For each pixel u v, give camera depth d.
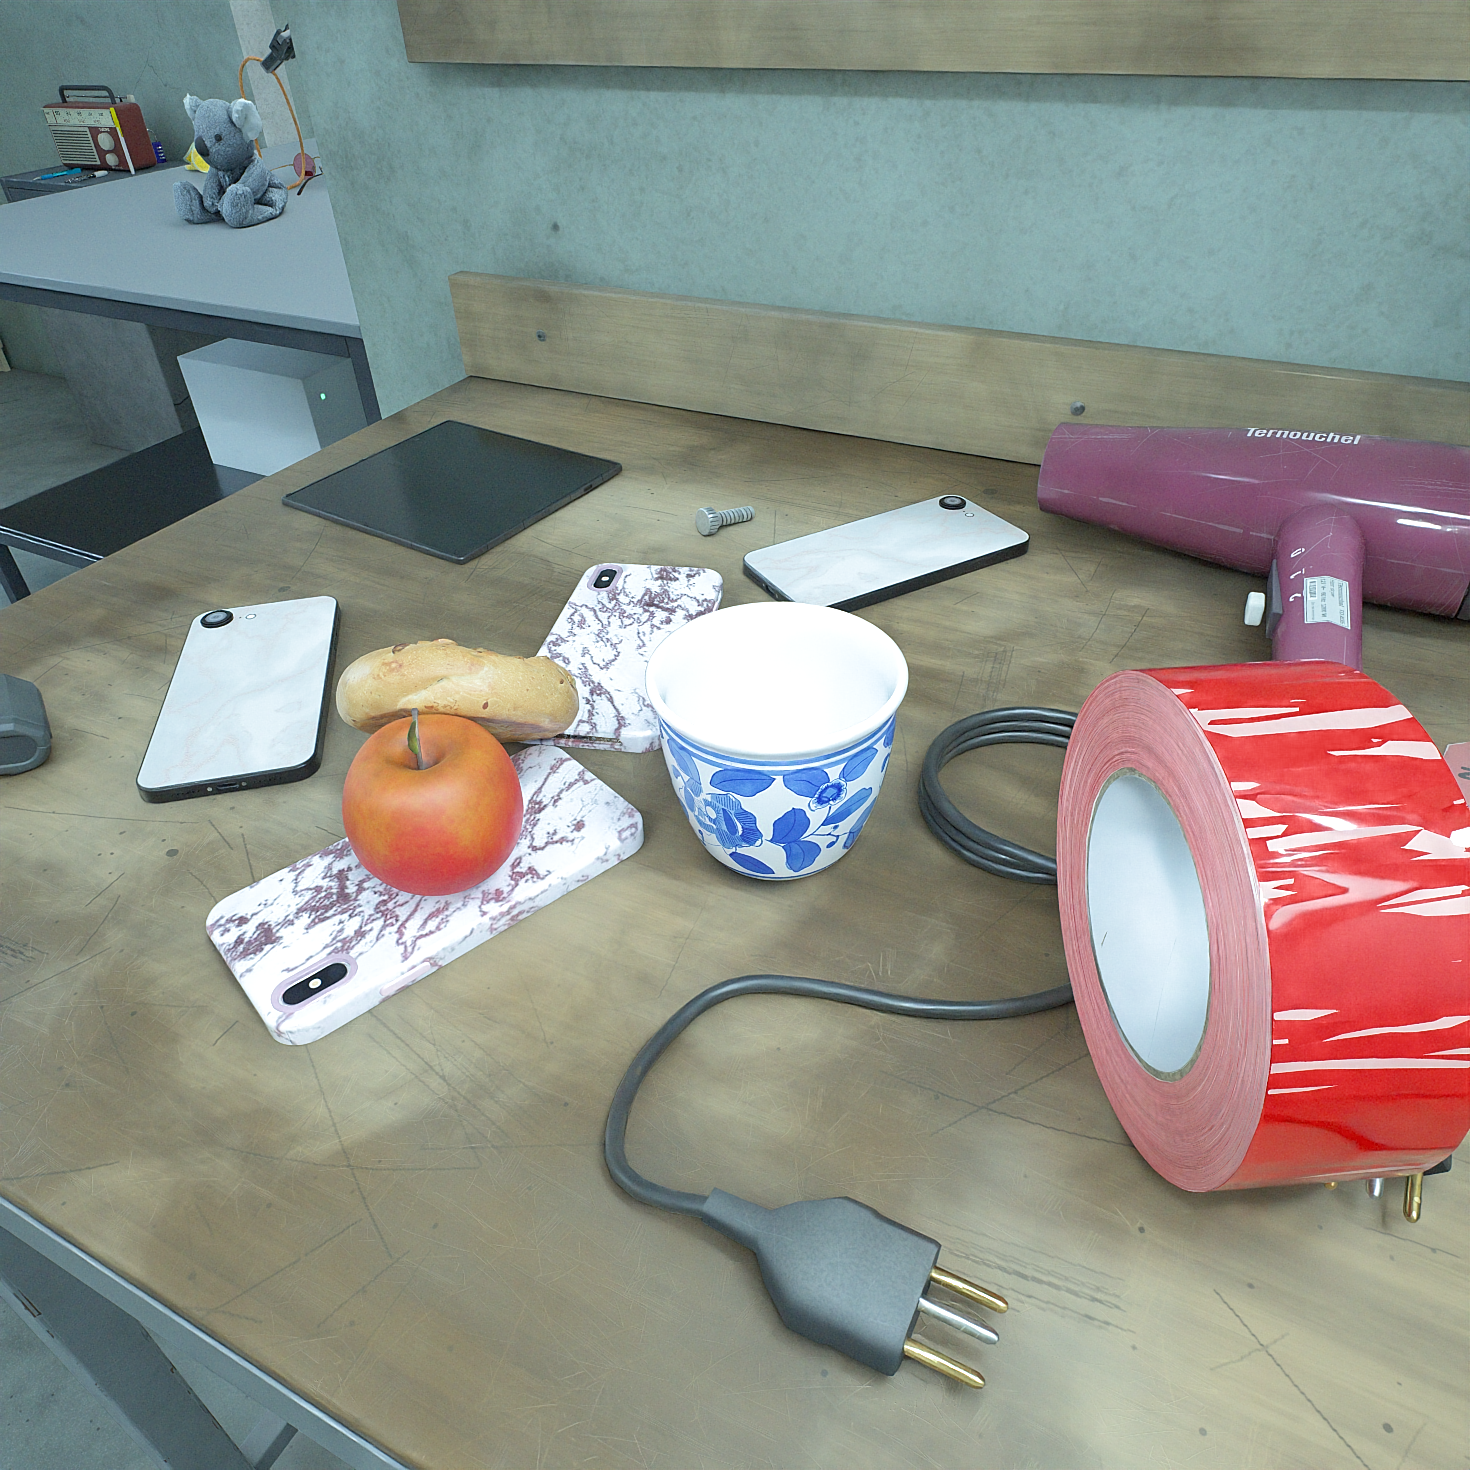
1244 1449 0.243
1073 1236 0.283
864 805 0.371
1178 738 0.252
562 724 0.415
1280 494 0.506
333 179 0.823
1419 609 0.506
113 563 0.611
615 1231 0.289
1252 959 0.224
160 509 2.224
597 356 0.779
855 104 0.623
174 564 0.607
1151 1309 0.268
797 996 0.349
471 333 0.821
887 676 0.376
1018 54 0.557
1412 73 0.490
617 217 0.731
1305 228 0.556
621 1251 0.284
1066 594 0.547
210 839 0.420
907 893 0.384
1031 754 0.445
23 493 2.882
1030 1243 0.282
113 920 0.387
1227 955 0.235
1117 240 0.599
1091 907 0.321
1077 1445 0.245
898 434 0.704
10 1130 0.320
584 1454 0.247
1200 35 0.518
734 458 0.700
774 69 0.633
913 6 0.566
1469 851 0.222
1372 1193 0.276
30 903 0.395
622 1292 0.276
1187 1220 0.286
